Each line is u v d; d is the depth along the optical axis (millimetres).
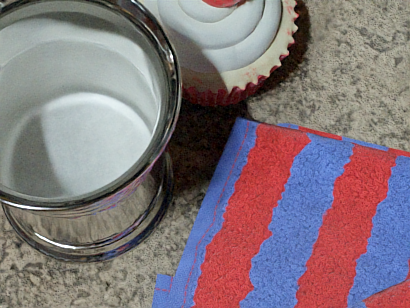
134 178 383
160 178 461
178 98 392
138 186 423
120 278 480
